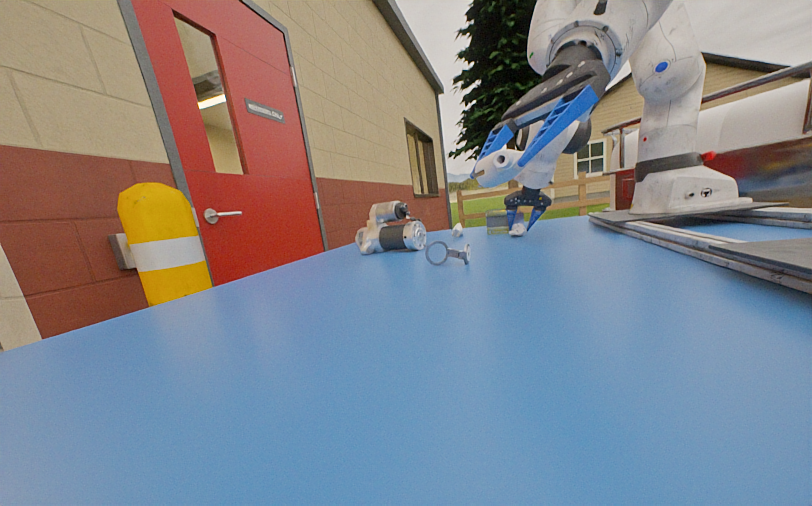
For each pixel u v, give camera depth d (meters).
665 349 0.250
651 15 0.351
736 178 1.232
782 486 0.140
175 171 1.251
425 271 0.667
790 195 1.127
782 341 0.244
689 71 0.703
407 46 4.450
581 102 0.294
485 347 0.293
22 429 0.272
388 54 3.804
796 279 0.330
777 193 1.151
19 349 0.511
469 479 0.158
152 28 1.232
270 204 1.749
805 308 0.291
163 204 0.866
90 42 1.052
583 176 6.371
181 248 0.900
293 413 0.232
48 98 0.949
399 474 0.166
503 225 1.117
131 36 1.155
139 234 0.853
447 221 6.743
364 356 0.310
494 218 1.132
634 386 0.211
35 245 0.897
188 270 0.915
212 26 1.480
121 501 0.179
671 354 0.242
